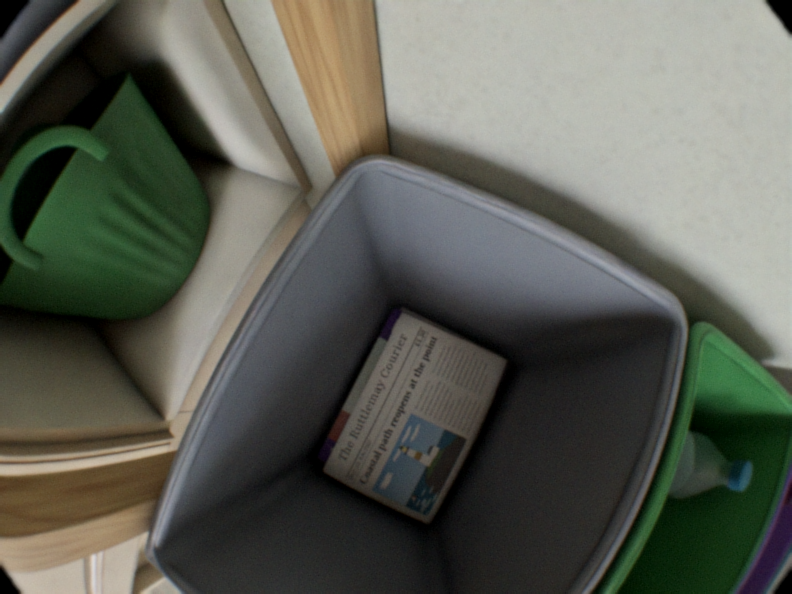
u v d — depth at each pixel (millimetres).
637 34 66
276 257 462
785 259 79
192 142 389
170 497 117
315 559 196
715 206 109
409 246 268
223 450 161
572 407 214
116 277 229
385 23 129
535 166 187
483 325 364
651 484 107
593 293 179
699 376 170
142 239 244
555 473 185
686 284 181
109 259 208
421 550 277
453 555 238
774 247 84
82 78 209
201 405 132
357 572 201
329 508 292
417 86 170
